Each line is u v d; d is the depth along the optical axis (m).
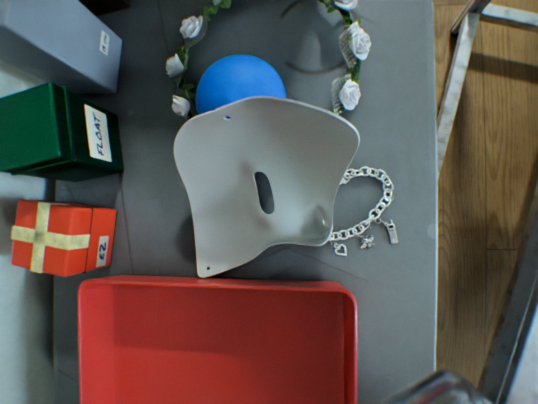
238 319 0.302
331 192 0.262
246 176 0.286
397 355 0.280
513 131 0.988
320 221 0.282
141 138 0.327
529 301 0.361
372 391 0.283
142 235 0.324
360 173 0.284
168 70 0.304
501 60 0.999
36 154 0.244
